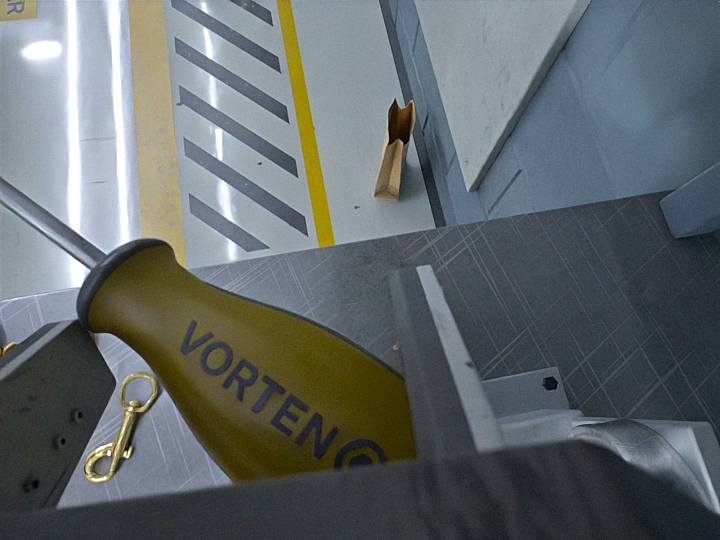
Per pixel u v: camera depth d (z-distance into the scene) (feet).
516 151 2.583
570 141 2.034
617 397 1.220
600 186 1.879
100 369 0.337
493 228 1.345
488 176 3.013
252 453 0.265
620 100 1.680
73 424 0.301
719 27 1.254
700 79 1.339
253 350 0.281
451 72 3.182
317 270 1.283
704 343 1.273
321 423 0.263
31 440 0.266
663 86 1.476
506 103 2.441
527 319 1.270
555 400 1.184
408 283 0.286
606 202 1.387
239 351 0.280
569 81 1.966
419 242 1.321
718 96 1.291
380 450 0.261
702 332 1.282
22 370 0.267
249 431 0.265
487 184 3.053
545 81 2.151
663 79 1.471
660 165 1.544
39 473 0.268
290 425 0.262
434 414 0.171
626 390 1.226
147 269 0.313
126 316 0.303
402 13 4.414
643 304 1.298
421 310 0.250
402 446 0.265
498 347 1.244
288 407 0.265
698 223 1.258
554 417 0.983
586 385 1.225
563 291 1.299
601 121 1.805
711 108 1.319
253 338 0.286
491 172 2.953
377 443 0.263
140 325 0.300
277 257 1.289
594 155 1.884
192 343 0.286
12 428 0.254
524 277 1.305
